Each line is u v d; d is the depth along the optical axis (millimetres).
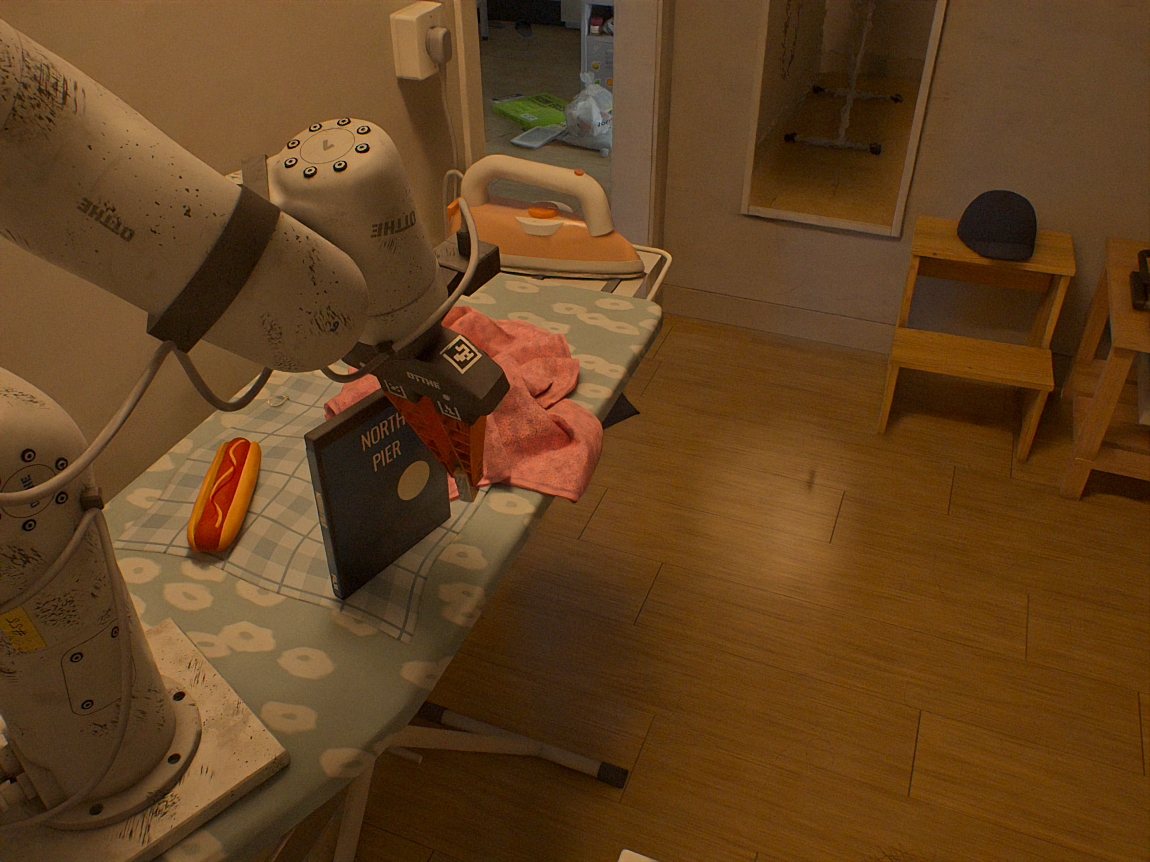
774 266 2770
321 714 746
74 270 457
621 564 2114
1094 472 2346
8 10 803
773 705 1814
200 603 840
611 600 2030
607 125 4063
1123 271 2231
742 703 1819
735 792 1671
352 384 1071
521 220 1325
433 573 866
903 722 1781
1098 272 2447
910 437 2465
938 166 2453
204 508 896
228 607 836
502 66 5002
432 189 1523
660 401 2603
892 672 1872
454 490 949
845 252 2668
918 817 1630
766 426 2508
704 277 2874
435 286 651
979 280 2474
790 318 2828
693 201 2755
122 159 443
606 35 4141
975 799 1655
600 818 1635
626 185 2639
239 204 468
